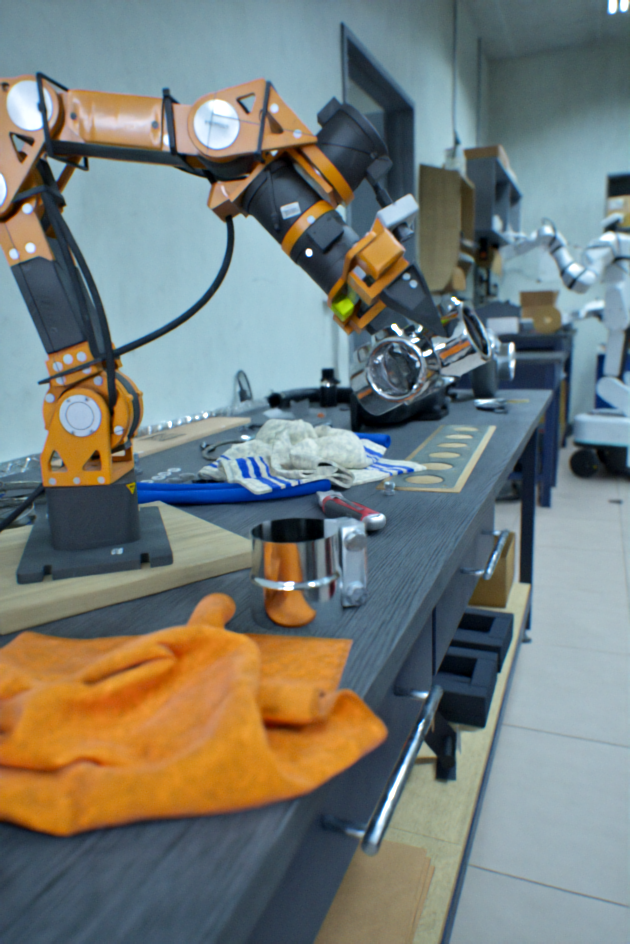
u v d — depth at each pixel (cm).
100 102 55.1
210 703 35.9
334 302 60.5
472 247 402.6
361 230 361.8
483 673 146.2
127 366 146.3
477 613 175.9
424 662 74.0
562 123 538.6
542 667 201.5
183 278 164.2
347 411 172.1
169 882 27.9
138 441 131.8
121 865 28.8
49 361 59.2
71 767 33.2
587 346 565.5
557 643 215.8
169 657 38.7
